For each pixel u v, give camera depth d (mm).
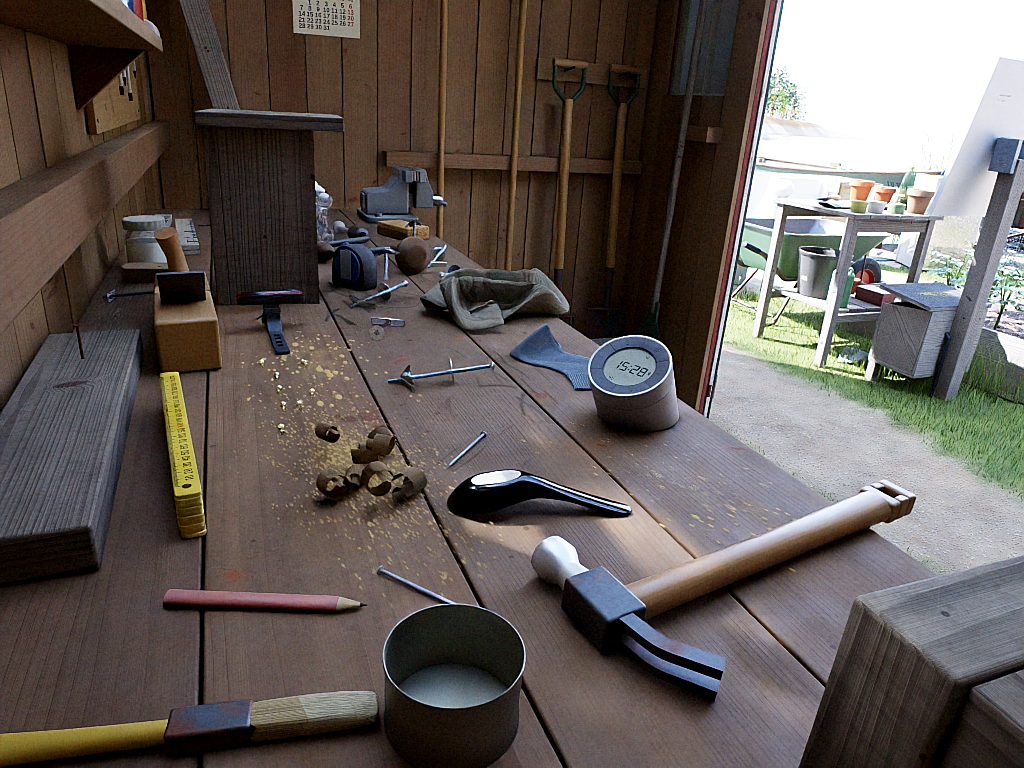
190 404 654
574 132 2609
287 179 919
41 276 563
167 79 2049
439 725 296
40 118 774
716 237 2347
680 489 561
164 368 712
